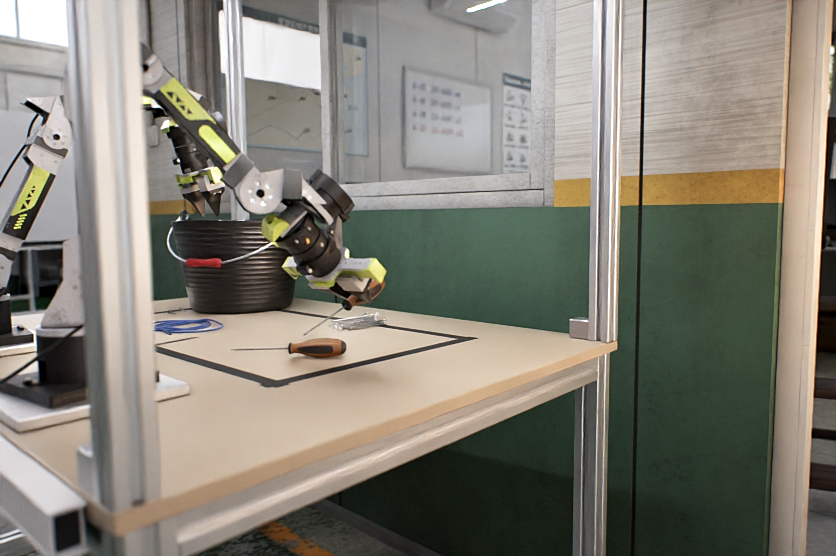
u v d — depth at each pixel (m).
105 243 0.481
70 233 5.415
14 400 0.766
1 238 1.123
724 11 1.139
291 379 0.908
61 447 0.647
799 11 1.083
